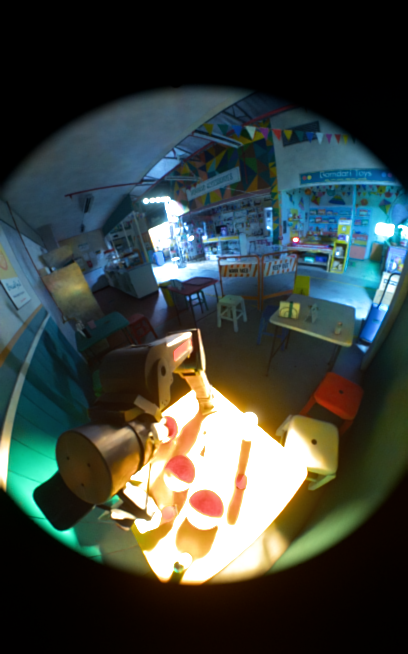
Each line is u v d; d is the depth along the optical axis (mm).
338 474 677
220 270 2551
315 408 1179
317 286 3110
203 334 2407
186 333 366
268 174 3377
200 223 7718
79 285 2440
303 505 666
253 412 1295
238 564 472
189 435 597
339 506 437
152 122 993
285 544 510
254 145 3051
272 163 3108
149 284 4287
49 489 82
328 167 2307
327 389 871
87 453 84
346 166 2024
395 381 601
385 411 573
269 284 3604
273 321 1142
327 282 3211
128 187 2689
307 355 1674
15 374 604
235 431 579
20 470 313
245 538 288
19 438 403
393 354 755
